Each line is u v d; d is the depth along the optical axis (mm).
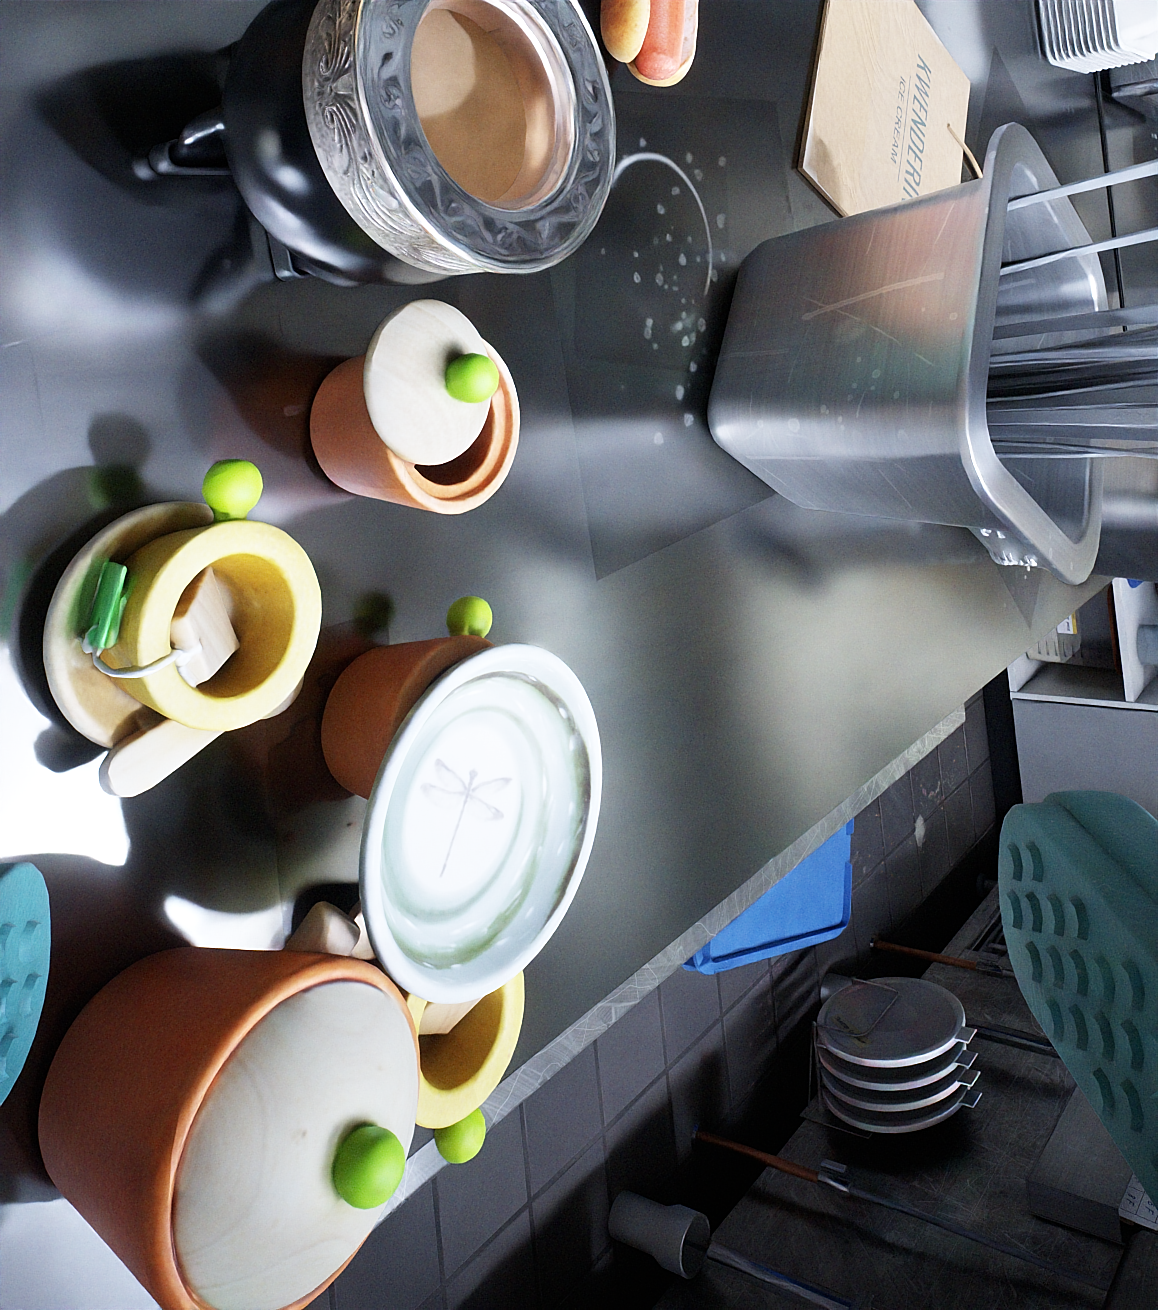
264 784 349
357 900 371
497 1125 1577
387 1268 1415
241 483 313
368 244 307
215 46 362
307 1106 261
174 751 309
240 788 342
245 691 309
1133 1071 81
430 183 290
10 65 311
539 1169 1630
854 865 2421
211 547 303
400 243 300
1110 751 2810
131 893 314
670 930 495
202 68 357
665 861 497
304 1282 261
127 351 328
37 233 312
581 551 475
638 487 509
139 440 329
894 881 2554
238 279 360
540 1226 1620
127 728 307
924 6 832
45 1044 292
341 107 281
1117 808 98
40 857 296
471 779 354
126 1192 252
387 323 343
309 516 371
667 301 541
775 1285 1586
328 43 285
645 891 485
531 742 374
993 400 507
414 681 349
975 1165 1834
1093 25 1033
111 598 292
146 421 331
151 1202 246
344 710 358
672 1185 1854
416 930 329
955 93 858
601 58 350
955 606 767
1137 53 1071
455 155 374
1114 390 476
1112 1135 84
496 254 306
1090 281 586
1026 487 557
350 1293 1371
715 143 589
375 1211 272
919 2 826
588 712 378
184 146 327
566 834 374
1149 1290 1414
